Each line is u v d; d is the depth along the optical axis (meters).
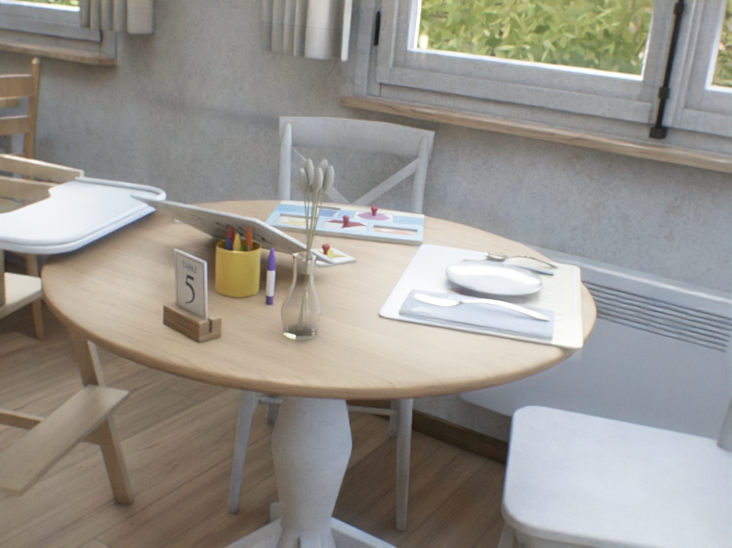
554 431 1.527
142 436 2.260
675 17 1.775
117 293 1.207
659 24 1.834
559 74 1.980
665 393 1.925
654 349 1.916
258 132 2.500
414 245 1.574
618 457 1.455
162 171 2.753
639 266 1.976
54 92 2.955
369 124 2.140
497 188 2.127
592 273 1.956
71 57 2.765
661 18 1.829
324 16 2.114
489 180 2.134
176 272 1.095
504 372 1.072
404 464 1.921
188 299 1.090
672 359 1.899
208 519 1.936
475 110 2.114
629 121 1.915
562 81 1.980
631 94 1.902
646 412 1.960
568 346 1.155
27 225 1.386
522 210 2.104
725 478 1.416
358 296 1.283
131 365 2.665
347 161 2.353
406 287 1.330
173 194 2.749
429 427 2.392
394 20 2.164
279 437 1.476
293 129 2.128
